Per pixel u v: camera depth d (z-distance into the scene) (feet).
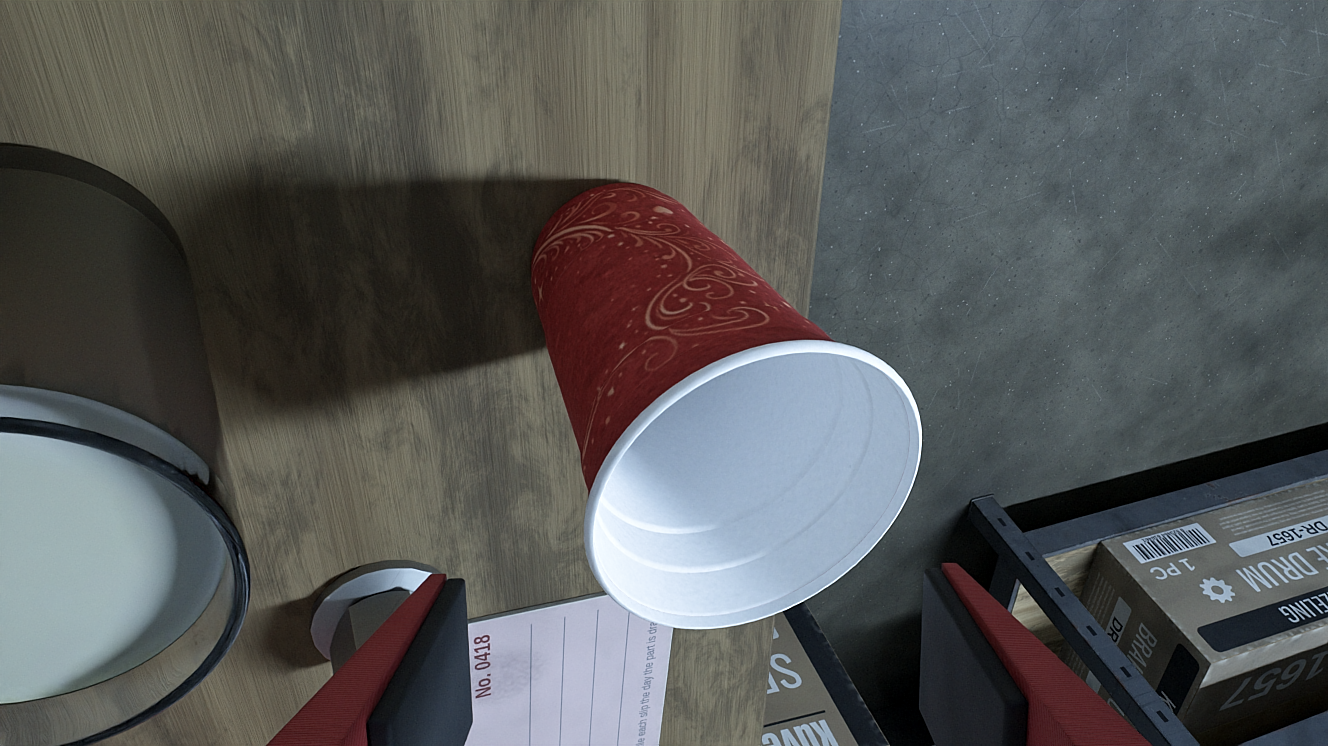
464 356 1.065
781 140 1.061
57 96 0.801
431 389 1.072
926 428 5.265
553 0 0.899
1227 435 6.331
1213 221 5.196
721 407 1.022
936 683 0.387
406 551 1.179
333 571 1.157
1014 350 5.183
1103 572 5.606
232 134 0.863
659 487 0.956
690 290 0.833
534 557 1.258
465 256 1.003
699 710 1.559
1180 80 4.595
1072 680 0.306
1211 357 5.826
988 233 4.680
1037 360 5.290
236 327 0.957
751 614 0.888
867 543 0.894
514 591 1.278
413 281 0.997
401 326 1.019
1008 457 5.648
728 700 1.572
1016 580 5.505
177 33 0.807
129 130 0.833
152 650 0.716
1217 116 4.802
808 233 1.139
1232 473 6.598
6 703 0.693
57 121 0.810
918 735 6.460
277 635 1.178
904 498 0.872
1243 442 6.442
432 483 1.139
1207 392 6.001
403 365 1.044
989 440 5.506
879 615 6.028
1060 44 4.246
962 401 5.252
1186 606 5.276
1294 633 5.197
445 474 1.139
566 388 0.881
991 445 5.536
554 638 1.340
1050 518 6.123
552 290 0.946
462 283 1.018
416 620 0.349
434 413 1.090
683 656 1.472
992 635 0.340
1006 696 0.306
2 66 0.777
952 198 4.489
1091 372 5.505
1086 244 4.952
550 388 1.127
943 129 4.267
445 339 1.045
